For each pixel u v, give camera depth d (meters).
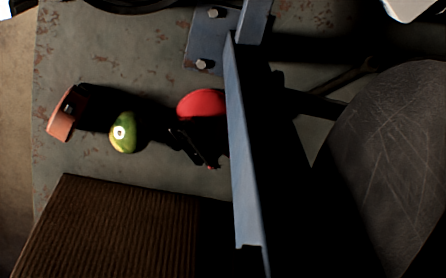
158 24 0.525
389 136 0.173
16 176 1.664
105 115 0.588
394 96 0.174
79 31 0.525
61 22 0.518
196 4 0.509
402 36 0.533
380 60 0.551
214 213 0.677
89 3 0.461
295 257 0.161
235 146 0.284
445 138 0.130
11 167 1.641
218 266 0.739
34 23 1.343
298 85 0.570
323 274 0.155
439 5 0.507
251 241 0.184
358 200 0.191
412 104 0.157
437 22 0.520
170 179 0.643
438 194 0.128
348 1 0.510
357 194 0.194
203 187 0.651
